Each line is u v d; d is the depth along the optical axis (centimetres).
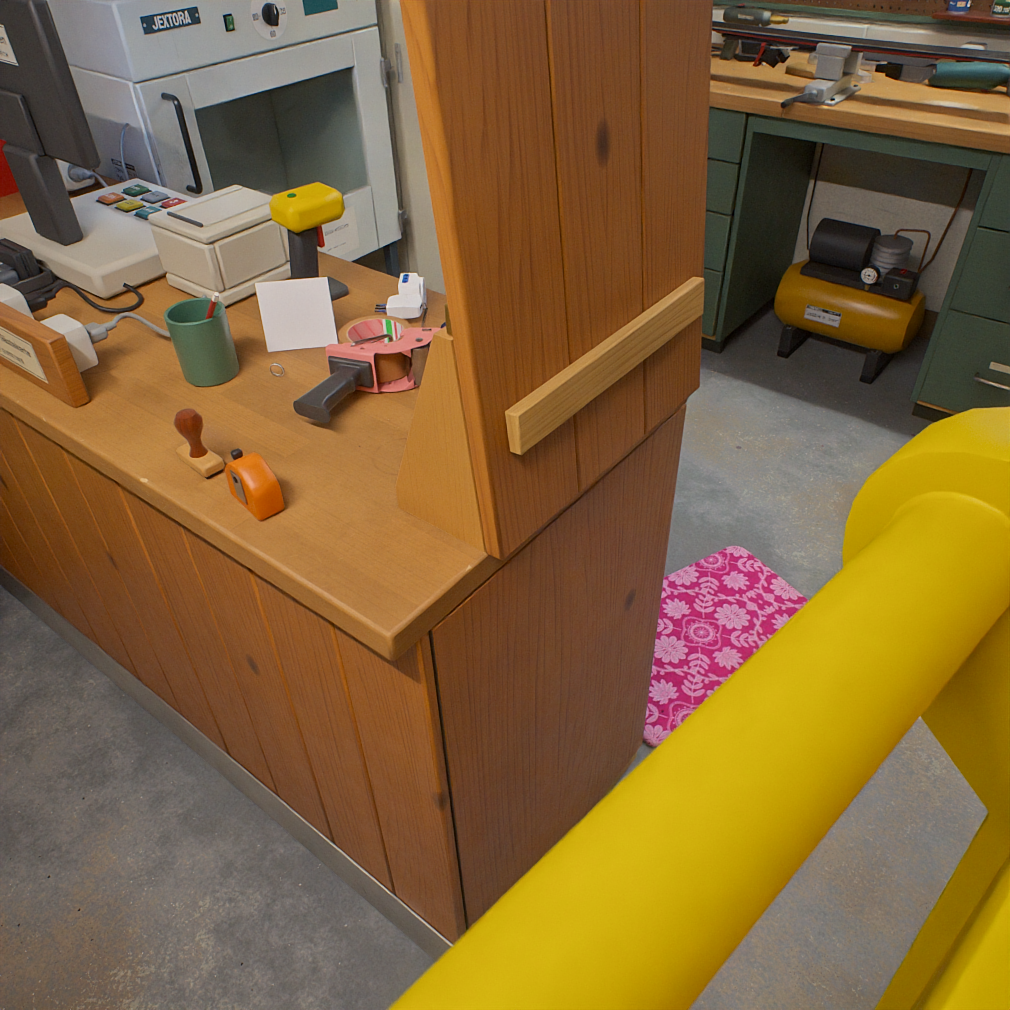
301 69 191.1
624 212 83.7
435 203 65.6
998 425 43.6
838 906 153.1
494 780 113.3
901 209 292.8
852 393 283.6
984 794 51.5
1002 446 41.9
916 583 38.7
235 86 180.2
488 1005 25.6
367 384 110.1
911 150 229.6
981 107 228.5
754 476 250.3
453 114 62.0
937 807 167.5
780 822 30.9
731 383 290.5
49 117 124.3
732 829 30.0
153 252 137.9
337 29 194.6
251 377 116.2
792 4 278.5
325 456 101.5
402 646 81.6
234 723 143.6
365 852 134.4
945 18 247.3
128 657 167.4
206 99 176.3
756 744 32.3
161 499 98.0
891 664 35.7
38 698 193.7
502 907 29.0
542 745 122.7
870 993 142.1
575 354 84.6
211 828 167.7
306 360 119.5
